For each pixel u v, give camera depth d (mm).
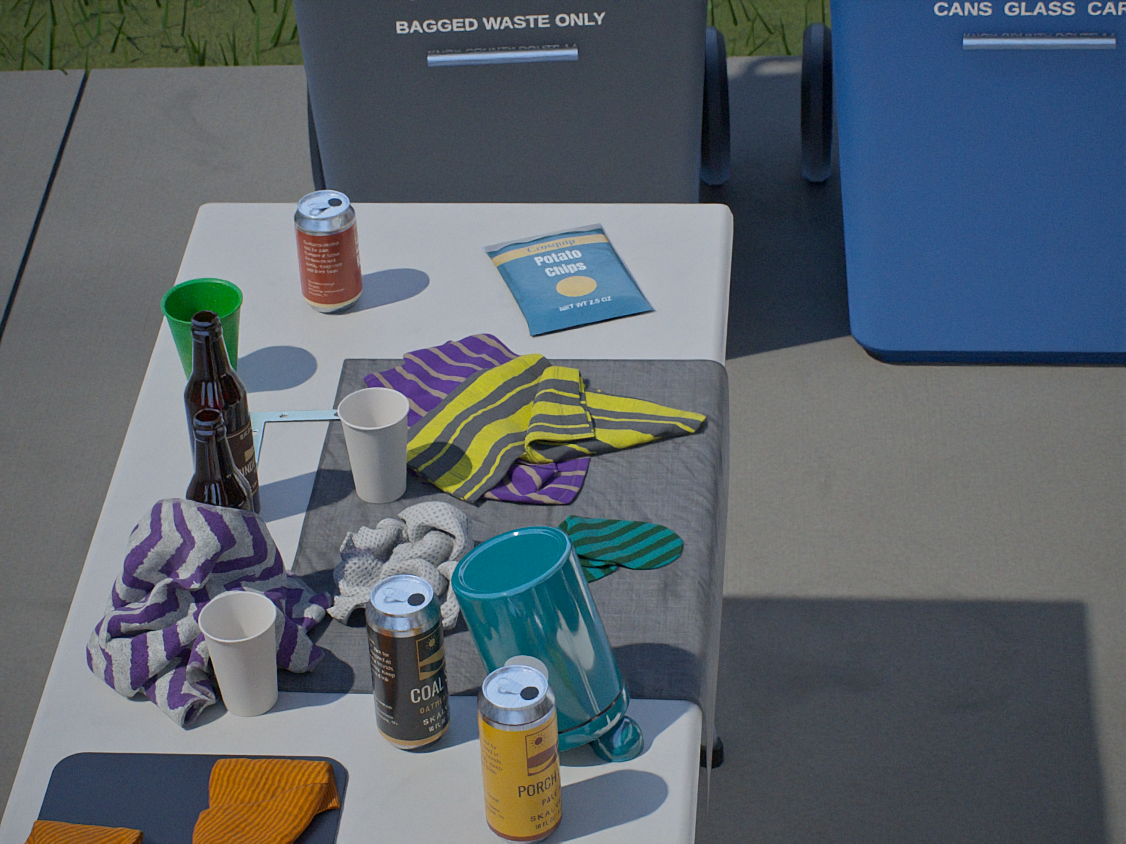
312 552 3073
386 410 3133
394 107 4308
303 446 3219
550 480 3147
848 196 4434
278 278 3478
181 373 3336
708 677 2931
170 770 2820
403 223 3560
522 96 4299
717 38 4896
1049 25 4207
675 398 3256
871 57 4259
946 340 4543
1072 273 4454
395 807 2773
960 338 4539
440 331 3379
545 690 2649
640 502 3115
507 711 2637
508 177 4381
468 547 3011
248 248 3531
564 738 2778
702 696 2888
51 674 2947
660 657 2921
